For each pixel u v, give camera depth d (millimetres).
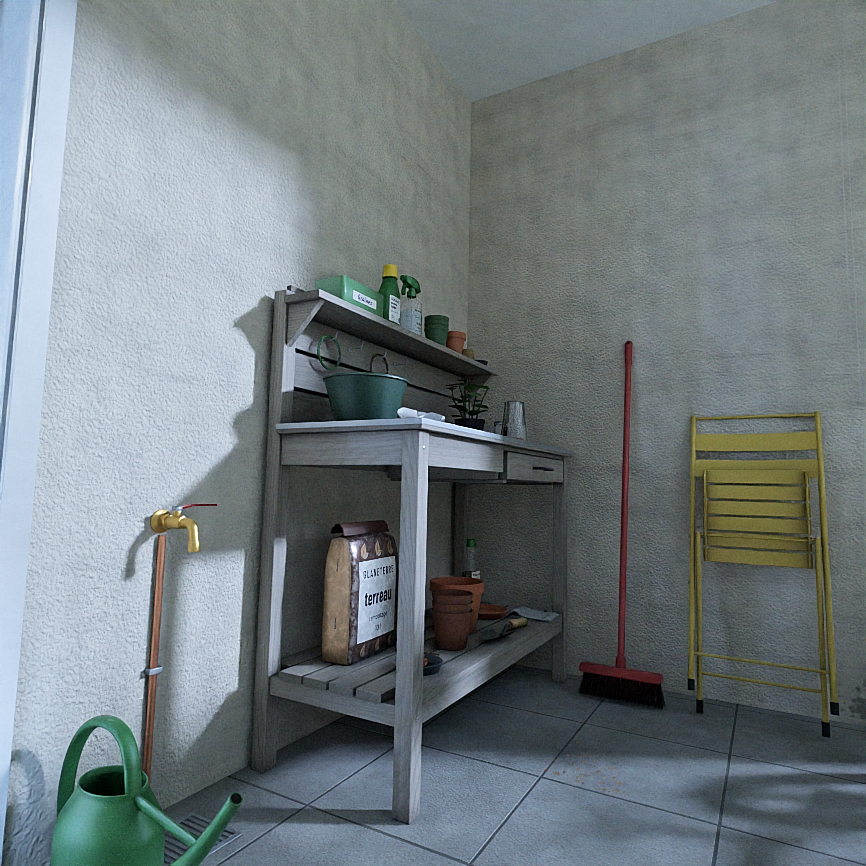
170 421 1320
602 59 2462
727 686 2025
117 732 984
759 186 2125
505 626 1863
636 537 2216
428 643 1737
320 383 1689
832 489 1932
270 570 1495
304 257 1721
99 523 1174
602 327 2354
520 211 2580
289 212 1672
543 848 1171
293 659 1548
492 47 2413
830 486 1936
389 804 1320
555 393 2424
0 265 1093
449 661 1563
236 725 1458
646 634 2166
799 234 2048
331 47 1858
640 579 2195
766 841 1212
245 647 1490
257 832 1203
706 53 2259
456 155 2606
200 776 1363
